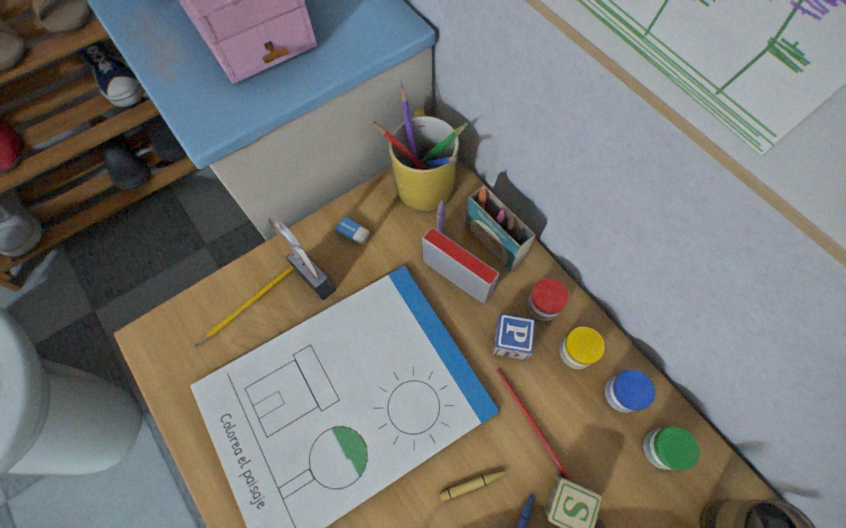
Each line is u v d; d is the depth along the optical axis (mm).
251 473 474
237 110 461
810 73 229
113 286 1182
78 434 911
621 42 311
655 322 491
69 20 852
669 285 437
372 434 490
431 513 468
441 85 584
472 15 450
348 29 507
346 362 520
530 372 525
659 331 495
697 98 287
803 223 279
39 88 1148
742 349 404
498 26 428
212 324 547
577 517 429
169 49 494
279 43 463
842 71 218
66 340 1125
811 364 351
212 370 525
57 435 872
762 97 255
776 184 278
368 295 552
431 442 487
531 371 526
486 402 503
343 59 489
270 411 499
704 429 501
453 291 564
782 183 274
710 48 263
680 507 471
